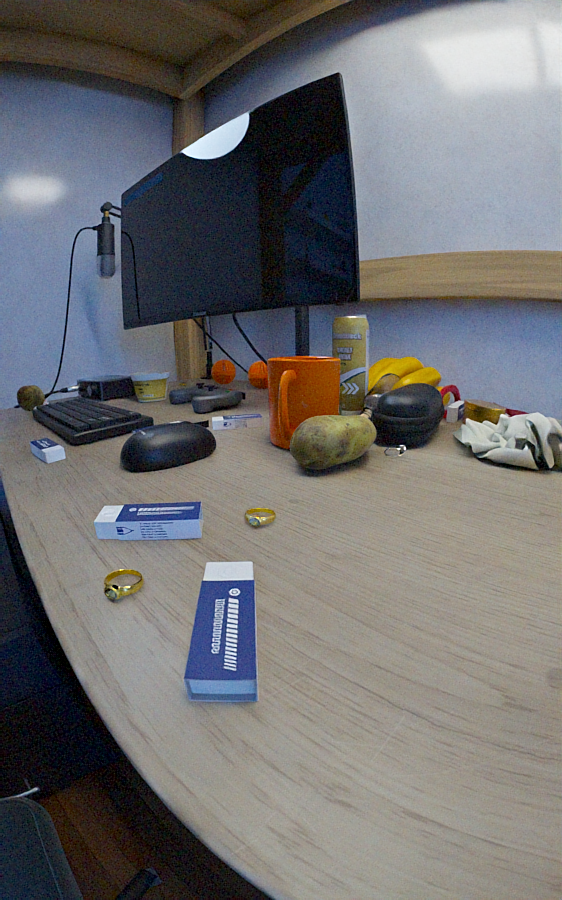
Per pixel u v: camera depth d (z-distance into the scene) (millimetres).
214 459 341
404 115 520
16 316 771
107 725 82
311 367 331
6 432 478
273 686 101
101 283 930
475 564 155
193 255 565
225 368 910
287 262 445
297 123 369
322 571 166
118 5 402
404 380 504
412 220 599
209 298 561
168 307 643
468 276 520
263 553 185
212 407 564
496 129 403
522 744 57
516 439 276
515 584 134
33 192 706
